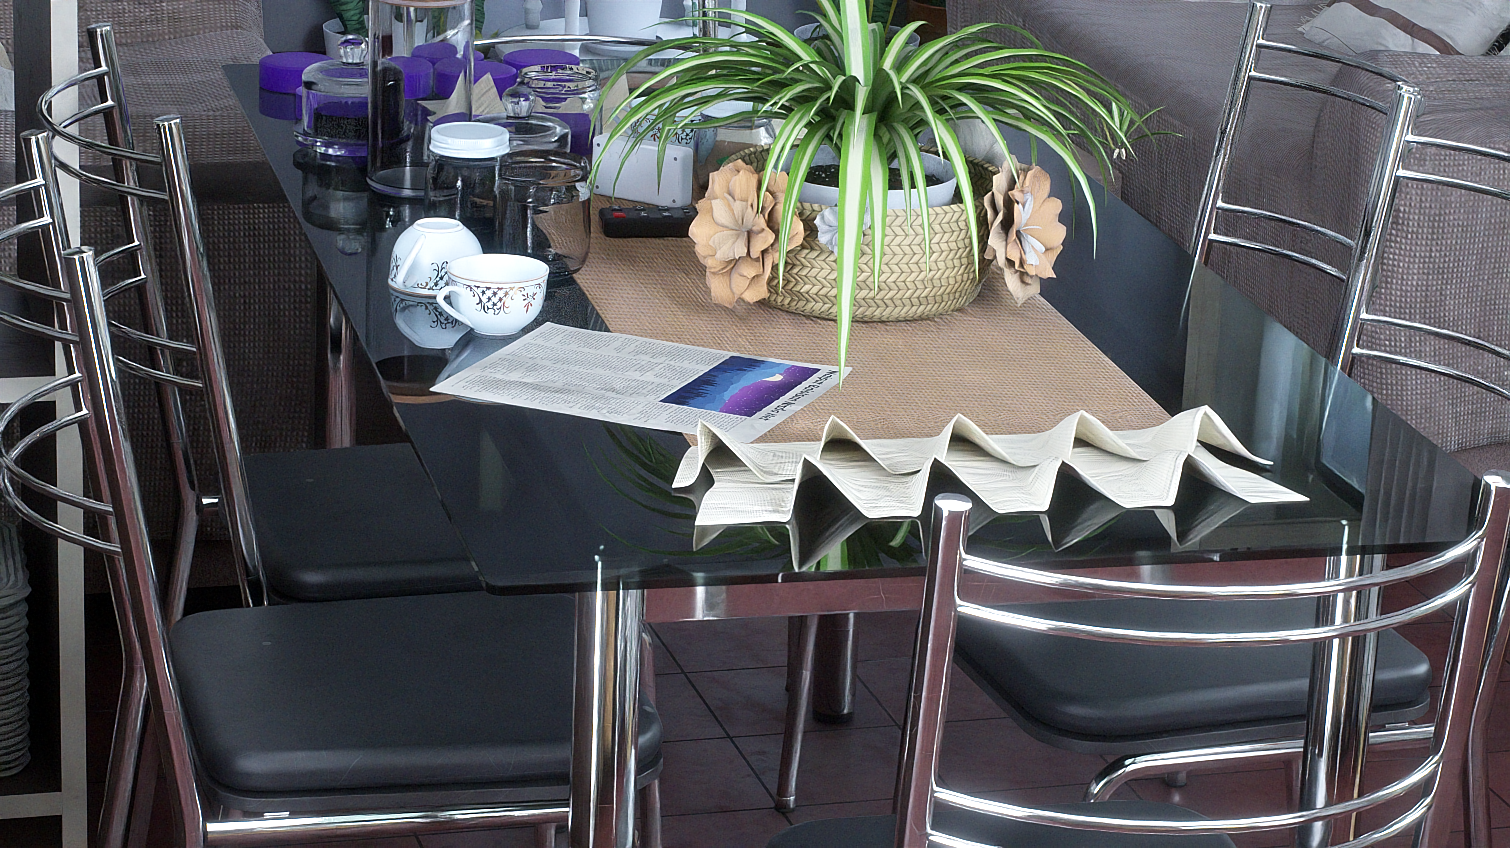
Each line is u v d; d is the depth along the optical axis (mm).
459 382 3116
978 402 3120
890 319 3318
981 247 3326
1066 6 6083
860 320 3318
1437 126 4920
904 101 3292
